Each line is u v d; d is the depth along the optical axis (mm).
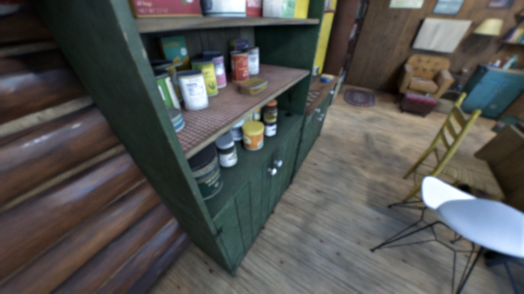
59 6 222
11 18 281
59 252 507
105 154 552
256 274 1019
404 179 1614
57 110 408
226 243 674
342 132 2288
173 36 515
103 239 603
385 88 3576
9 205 387
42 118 388
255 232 1050
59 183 468
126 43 177
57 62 365
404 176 1609
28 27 307
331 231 1228
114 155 579
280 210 1371
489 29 2147
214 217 504
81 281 592
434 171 1131
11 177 356
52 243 482
